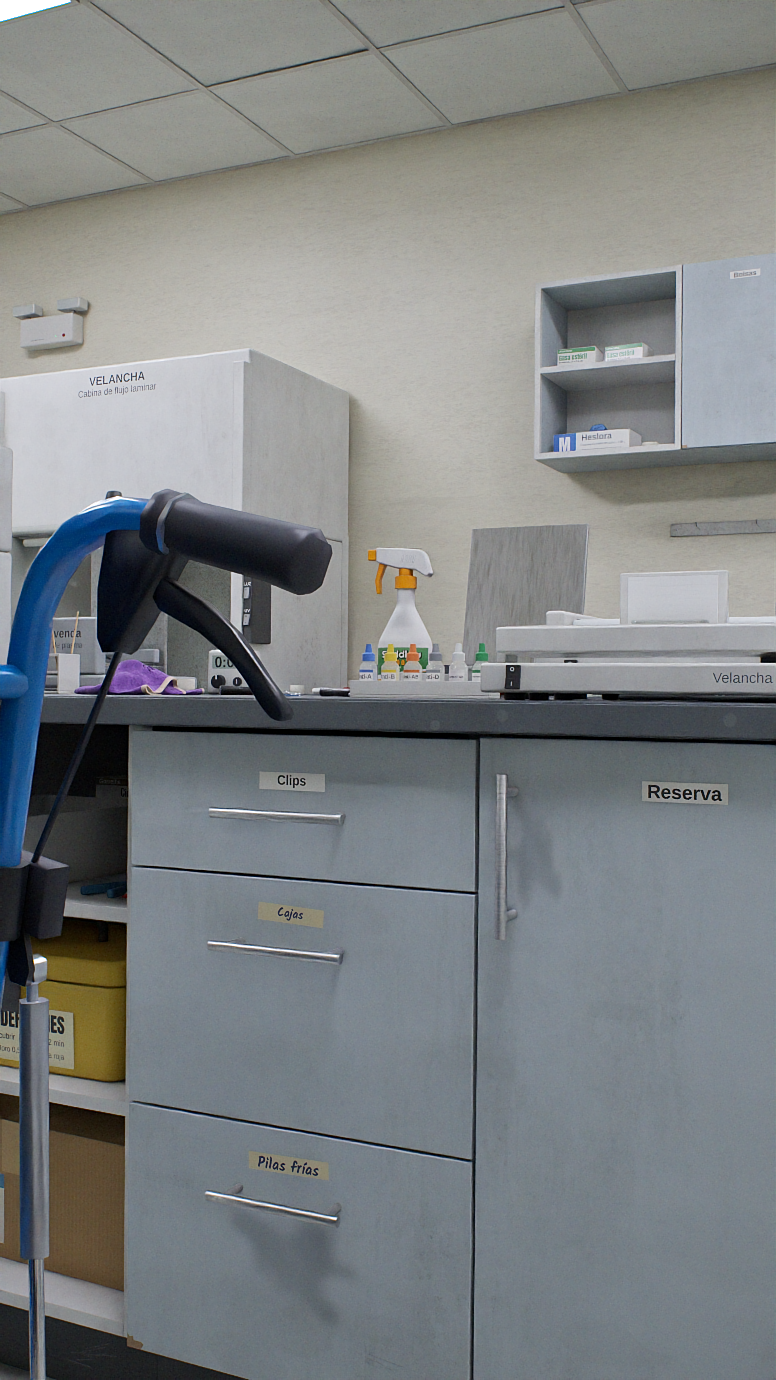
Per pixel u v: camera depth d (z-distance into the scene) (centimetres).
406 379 452.8
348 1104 146.5
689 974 130.2
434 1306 141.8
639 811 132.5
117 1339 168.3
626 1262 132.7
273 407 412.8
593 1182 134.2
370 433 458.7
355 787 146.4
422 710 140.4
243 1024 152.5
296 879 150.5
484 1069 139.5
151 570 76.4
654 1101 131.6
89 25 379.6
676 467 412.0
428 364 449.3
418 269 451.2
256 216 479.6
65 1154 174.9
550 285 401.0
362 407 460.1
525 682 140.8
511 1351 137.9
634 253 418.4
